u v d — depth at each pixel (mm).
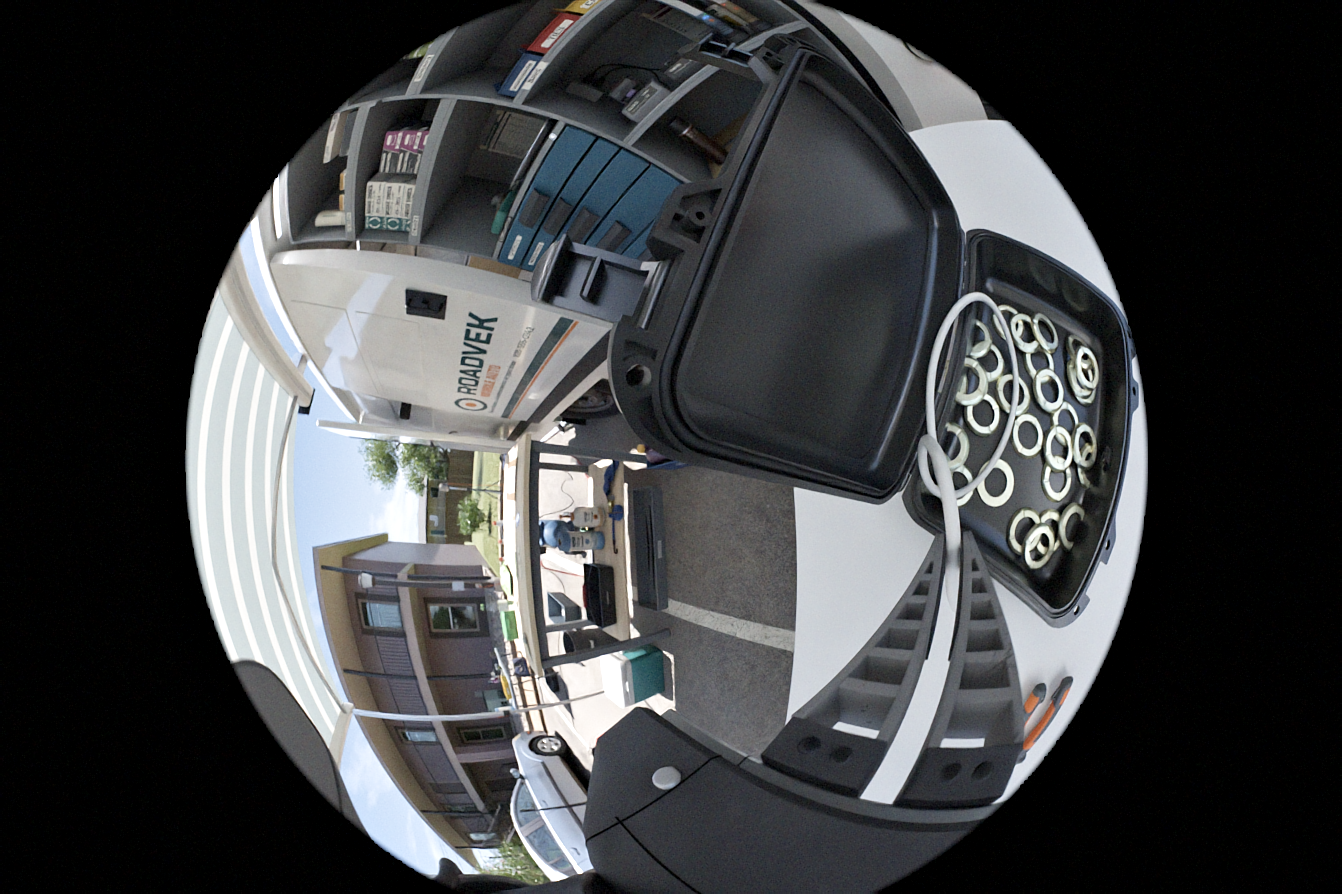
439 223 632
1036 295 80
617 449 2342
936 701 137
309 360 762
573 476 3012
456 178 563
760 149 63
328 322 581
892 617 62
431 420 1976
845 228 110
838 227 109
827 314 128
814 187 95
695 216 66
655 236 68
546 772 2372
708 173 707
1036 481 109
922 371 156
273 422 526
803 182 93
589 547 1754
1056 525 83
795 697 266
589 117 394
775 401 138
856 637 232
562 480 3266
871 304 135
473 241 729
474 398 1554
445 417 1952
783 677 1064
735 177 67
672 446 102
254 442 351
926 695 150
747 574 1318
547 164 469
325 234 290
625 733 51
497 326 955
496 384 1424
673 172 560
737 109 548
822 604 271
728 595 1386
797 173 90
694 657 1500
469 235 717
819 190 97
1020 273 83
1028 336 105
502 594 5387
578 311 93
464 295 748
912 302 147
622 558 1643
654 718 55
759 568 1272
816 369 139
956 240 109
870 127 72
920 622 53
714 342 116
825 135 80
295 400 712
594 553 1918
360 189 253
